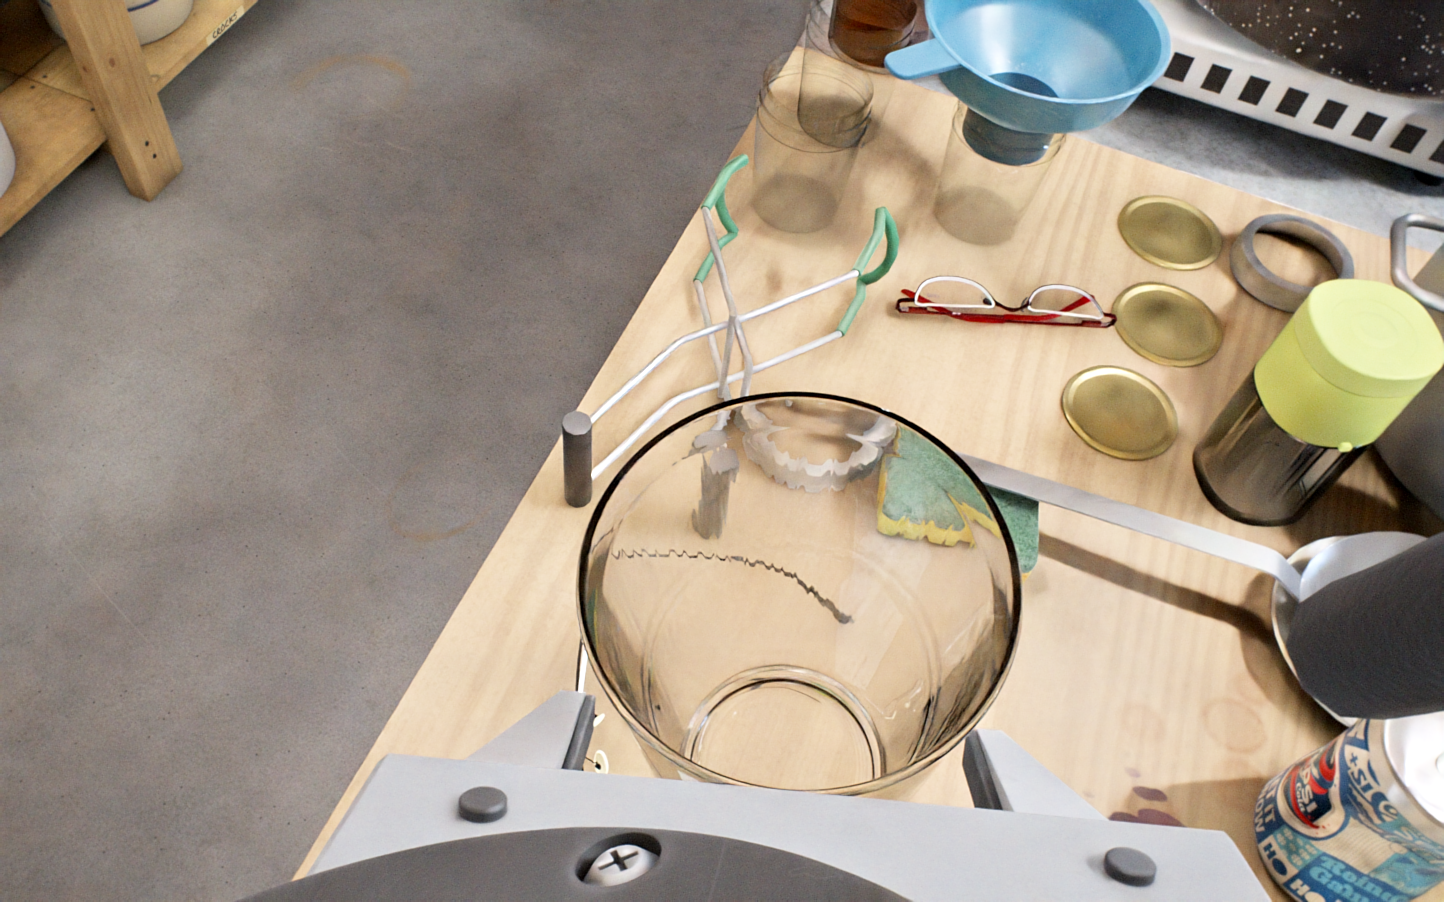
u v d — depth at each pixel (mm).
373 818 144
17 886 1310
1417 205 823
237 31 2150
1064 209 792
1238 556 596
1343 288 583
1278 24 746
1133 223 788
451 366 1762
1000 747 227
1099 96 691
